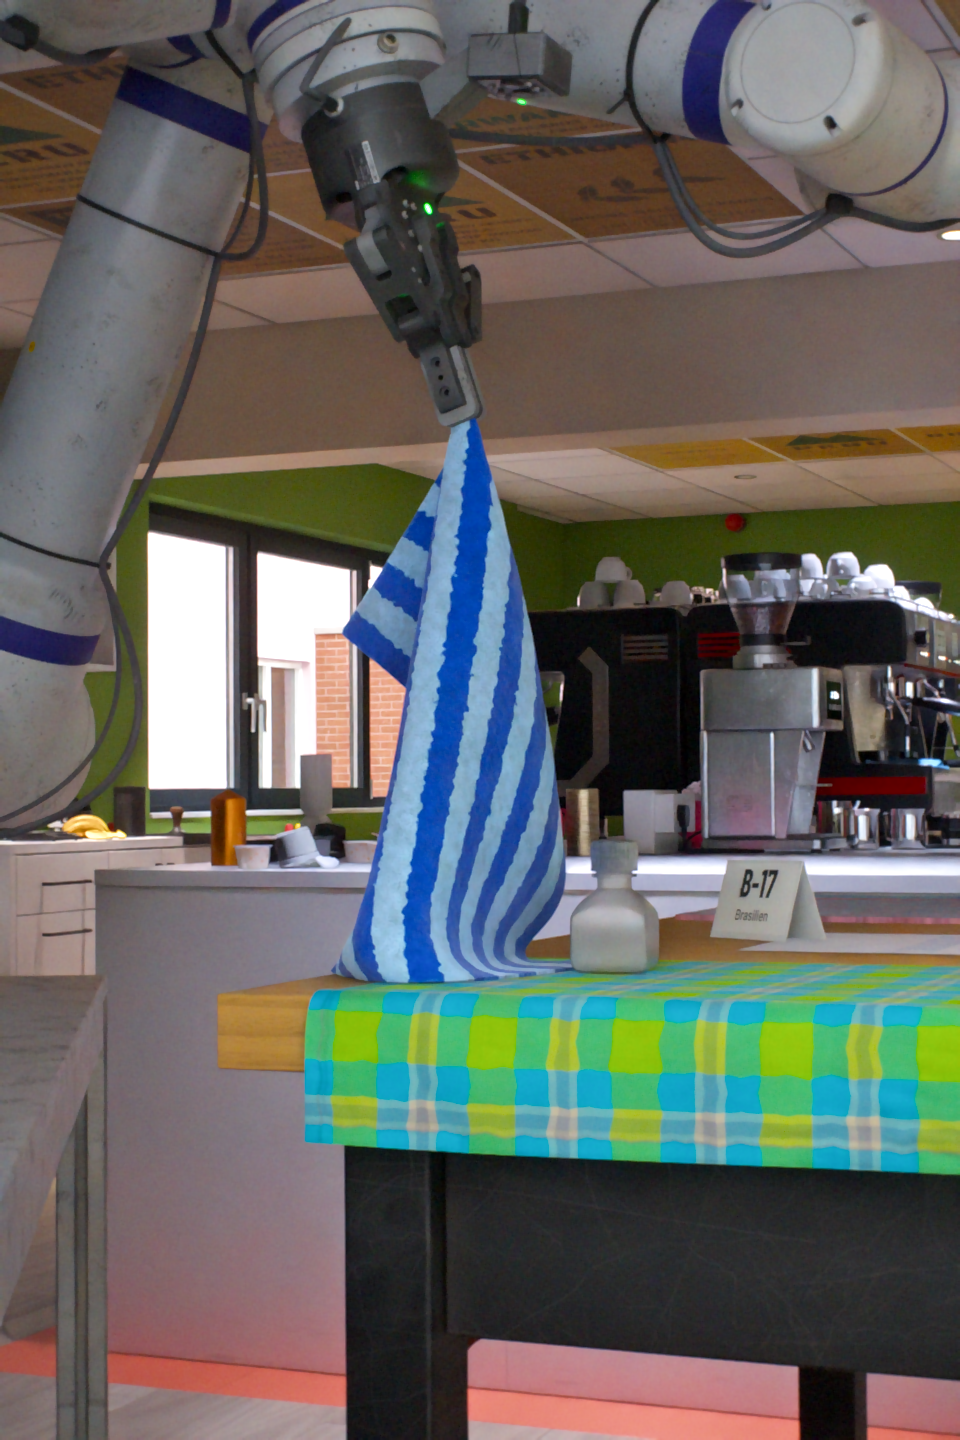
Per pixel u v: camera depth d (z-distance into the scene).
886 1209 1.014
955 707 5.884
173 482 8.839
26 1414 3.958
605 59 1.452
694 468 10.796
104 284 1.794
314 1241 4.232
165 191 1.781
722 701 5.214
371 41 1.197
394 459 7.462
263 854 4.380
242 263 6.548
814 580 6.326
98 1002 1.766
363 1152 1.093
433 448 7.229
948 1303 1.002
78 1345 1.900
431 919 1.142
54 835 7.040
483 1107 1.028
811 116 1.356
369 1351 1.089
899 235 6.234
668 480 11.155
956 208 1.503
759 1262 1.035
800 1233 1.028
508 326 7.047
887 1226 1.013
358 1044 1.054
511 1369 4.079
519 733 1.202
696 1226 1.046
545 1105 1.016
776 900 1.421
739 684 5.200
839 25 1.350
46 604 1.838
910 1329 1.008
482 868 1.186
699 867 4.265
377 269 1.179
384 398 7.199
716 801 5.218
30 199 5.823
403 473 10.767
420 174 1.212
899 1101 0.956
